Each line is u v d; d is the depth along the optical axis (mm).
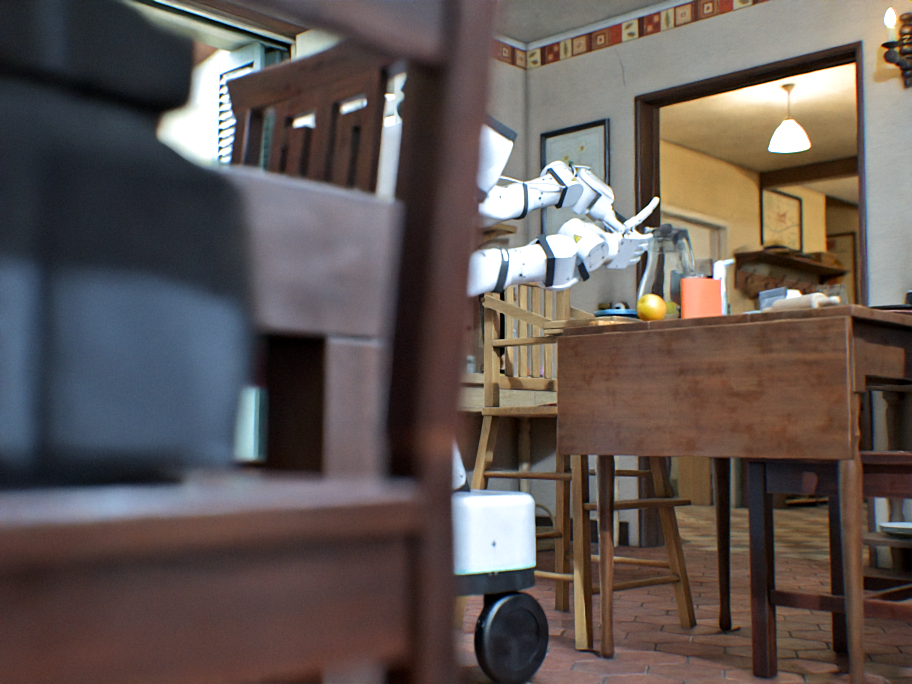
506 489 5698
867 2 4748
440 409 623
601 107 5650
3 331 484
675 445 2424
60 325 503
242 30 4853
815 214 9548
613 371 2547
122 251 527
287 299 1146
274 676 543
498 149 2365
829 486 2364
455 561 628
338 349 1192
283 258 1145
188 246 552
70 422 503
